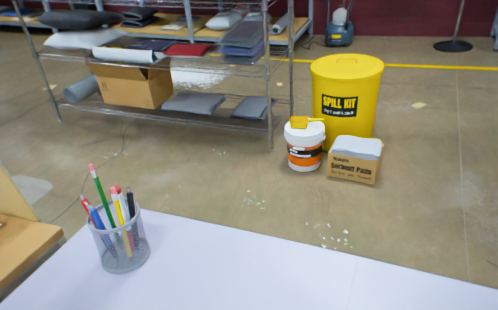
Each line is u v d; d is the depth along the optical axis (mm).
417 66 3772
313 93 2561
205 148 2796
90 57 3053
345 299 621
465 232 1972
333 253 699
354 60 2509
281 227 2070
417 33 4482
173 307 630
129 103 3072
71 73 4260
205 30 4627
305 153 2389
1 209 853
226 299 634
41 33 5668
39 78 4181
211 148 2791
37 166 2747
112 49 2727
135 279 683
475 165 2416
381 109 3106
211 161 2649
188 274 682
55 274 708
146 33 4718
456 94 3223
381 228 2020
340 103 2419
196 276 677
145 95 2974
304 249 710
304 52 4365
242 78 3860
